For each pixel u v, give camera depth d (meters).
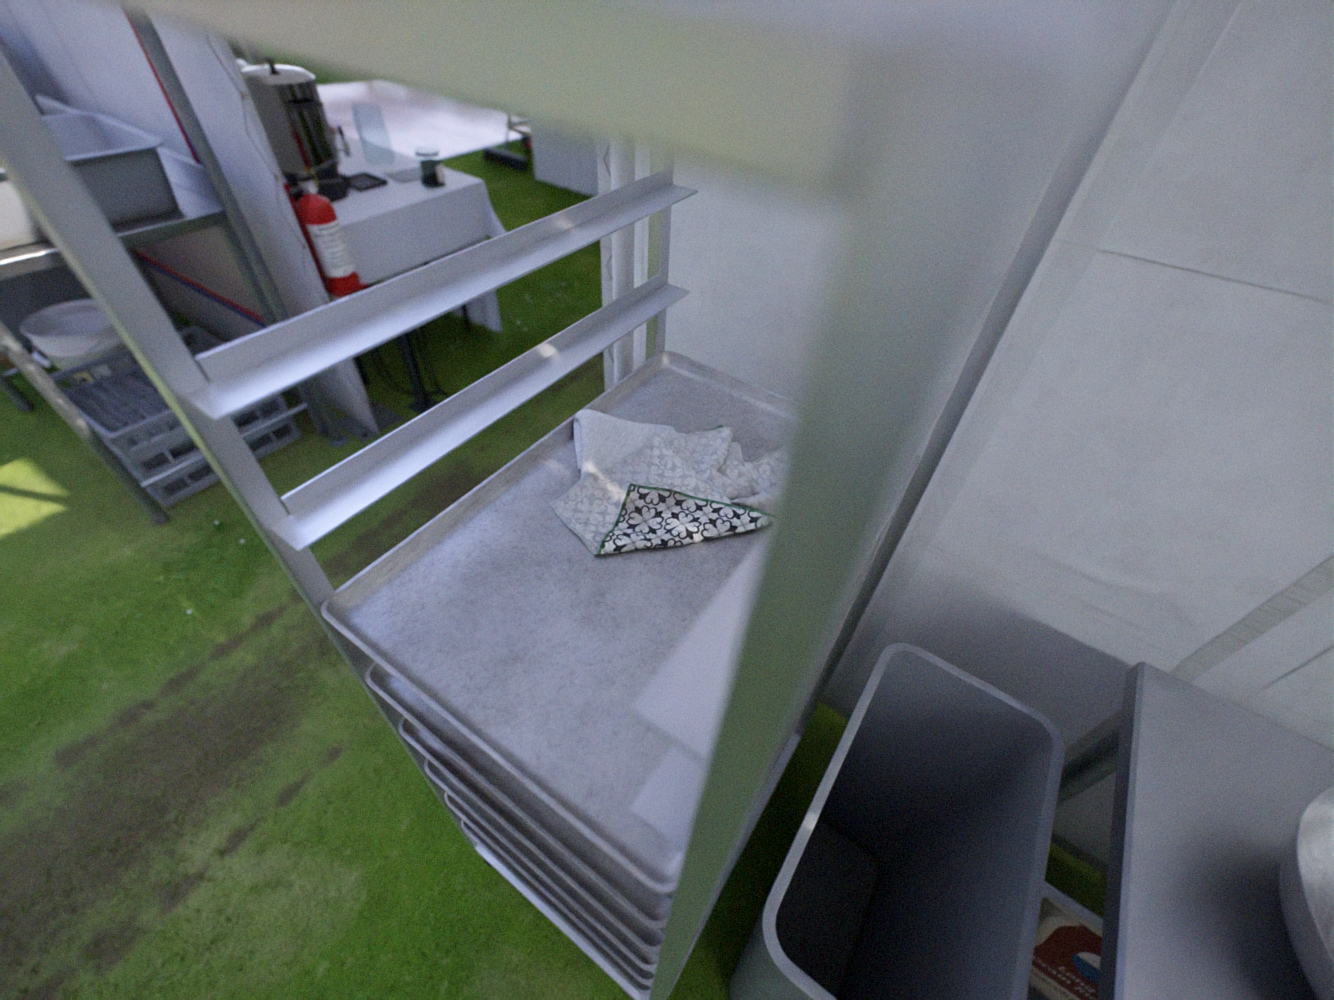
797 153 0.092
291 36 0.142
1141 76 0.638
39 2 1.929
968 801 1.082
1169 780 0.718
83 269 0.367
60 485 2.149
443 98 0.126
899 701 1.070
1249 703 0.967
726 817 0.279
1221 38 0.597
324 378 2.409
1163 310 0.743
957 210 0.084
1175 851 0.663
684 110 0.098
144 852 1.363
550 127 0.115
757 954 0.832
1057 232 0.754
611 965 1.007
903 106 0.081
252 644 1.742
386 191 2.346
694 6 0.089
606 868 0.617
